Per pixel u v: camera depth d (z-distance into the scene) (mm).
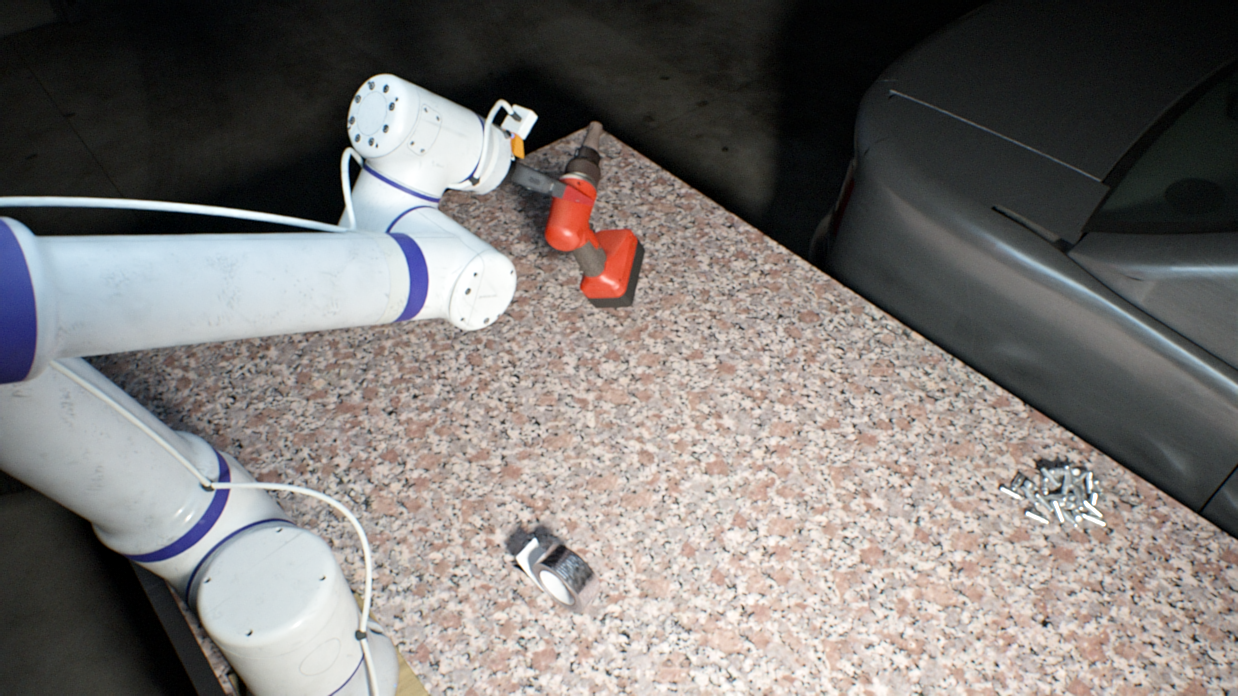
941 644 1275
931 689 1231
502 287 1037
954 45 2145
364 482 1492
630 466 1503
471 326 1033
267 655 1005
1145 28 2131
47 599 2361
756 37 4415
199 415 1601
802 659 1264
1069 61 2041
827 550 1384
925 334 1882
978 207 1732
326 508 1457
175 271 753
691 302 1779
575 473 1495
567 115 3955
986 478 1472
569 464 1509
